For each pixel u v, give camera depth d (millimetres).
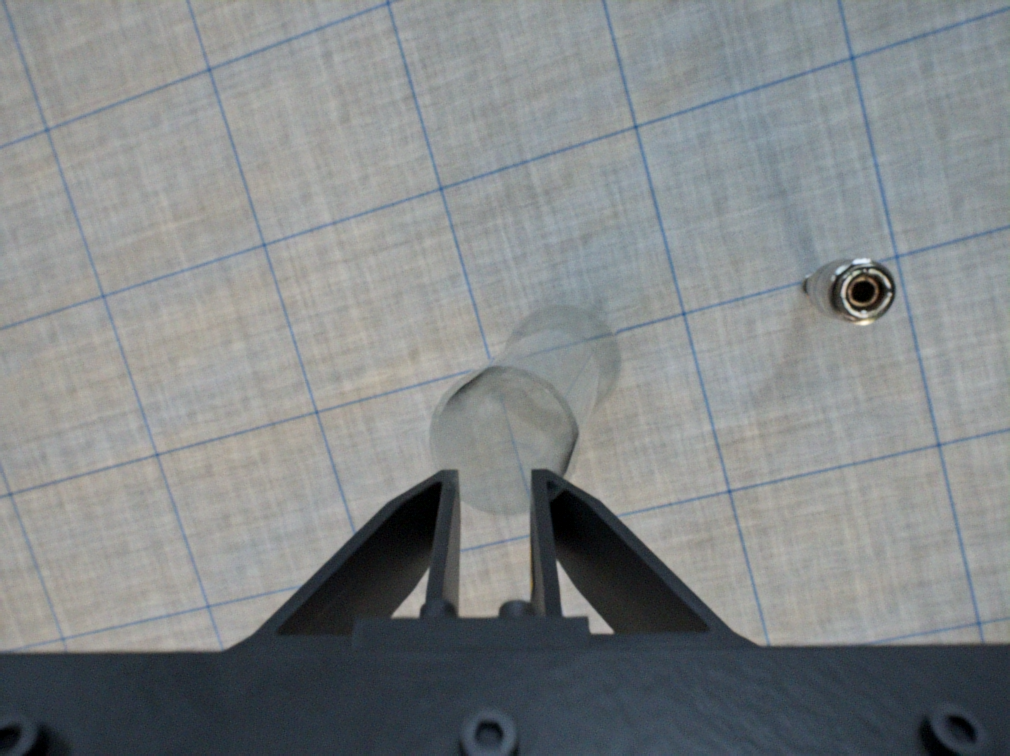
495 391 264
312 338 271
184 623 297
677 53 239
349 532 280
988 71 226
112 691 65
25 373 291
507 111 249
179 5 261
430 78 251
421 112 253
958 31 226
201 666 67
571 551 135
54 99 273
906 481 247
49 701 64
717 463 256
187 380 281
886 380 244
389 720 63
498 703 65
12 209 282
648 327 253
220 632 295
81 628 305
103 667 67
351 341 269
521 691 66
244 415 280
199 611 295
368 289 265
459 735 63
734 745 62
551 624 74
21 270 285
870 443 247
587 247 252
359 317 267
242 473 283
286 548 285
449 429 269
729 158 241
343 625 121
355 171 260
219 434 282
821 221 239
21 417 294
